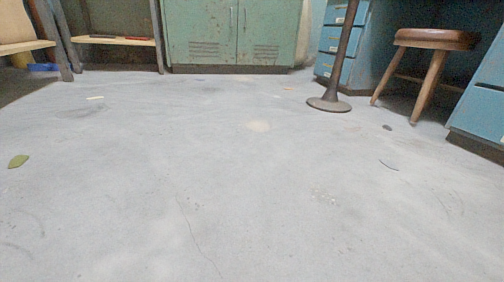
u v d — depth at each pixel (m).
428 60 1.345
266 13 1.577
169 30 1.440
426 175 0.646
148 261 0.357
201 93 1.226
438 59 0.901
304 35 1.896
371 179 0.608
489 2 1.068
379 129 0.939
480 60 1.117
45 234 0.387
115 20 1.697
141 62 1.892
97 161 0.589
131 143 0.687
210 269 0.353
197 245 0.389
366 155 0.728
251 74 1.808
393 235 0.441
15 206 0.436
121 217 0.431
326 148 0.751
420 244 0.427
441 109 1.281
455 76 1.119
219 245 0.393
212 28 1.515
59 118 0.809
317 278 0.353
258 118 0.951
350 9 0.958
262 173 0.597
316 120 0.980
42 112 0.845
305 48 1.956
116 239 0.387
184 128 0.811
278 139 0.786
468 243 0.439
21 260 0.344
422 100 0.960
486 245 0.438
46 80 1.235
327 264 0.376
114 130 0.756
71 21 1.621
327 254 0.393
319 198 0.524
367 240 0.426
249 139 0.770
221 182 0.550
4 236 0.377
